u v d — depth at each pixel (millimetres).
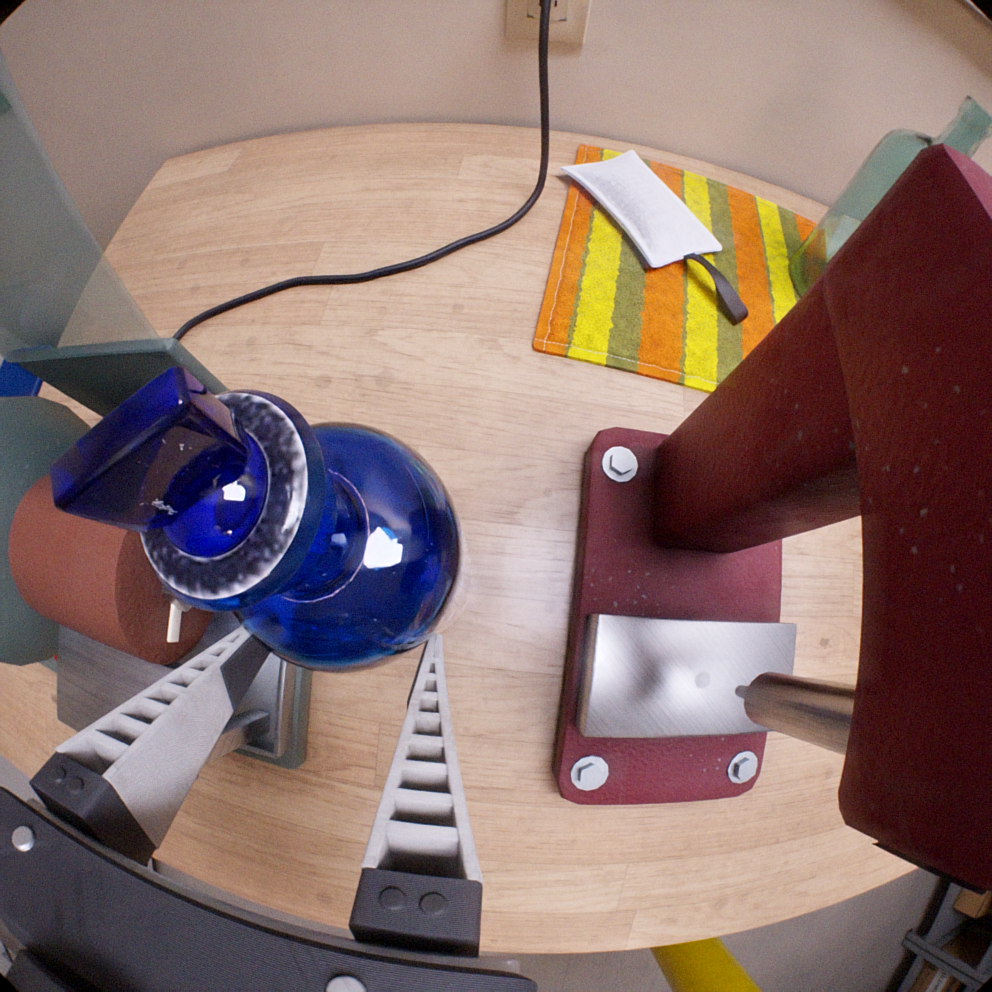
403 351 298
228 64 265
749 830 227
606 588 243
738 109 294
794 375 120
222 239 325
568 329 299
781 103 269
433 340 300
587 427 288
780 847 222
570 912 215
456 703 248
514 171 344
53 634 150
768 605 242
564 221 324
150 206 344
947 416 58
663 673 211
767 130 306
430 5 234
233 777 230
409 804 80
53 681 234
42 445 141
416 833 71
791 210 353
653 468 259
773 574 246
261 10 212
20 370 759
